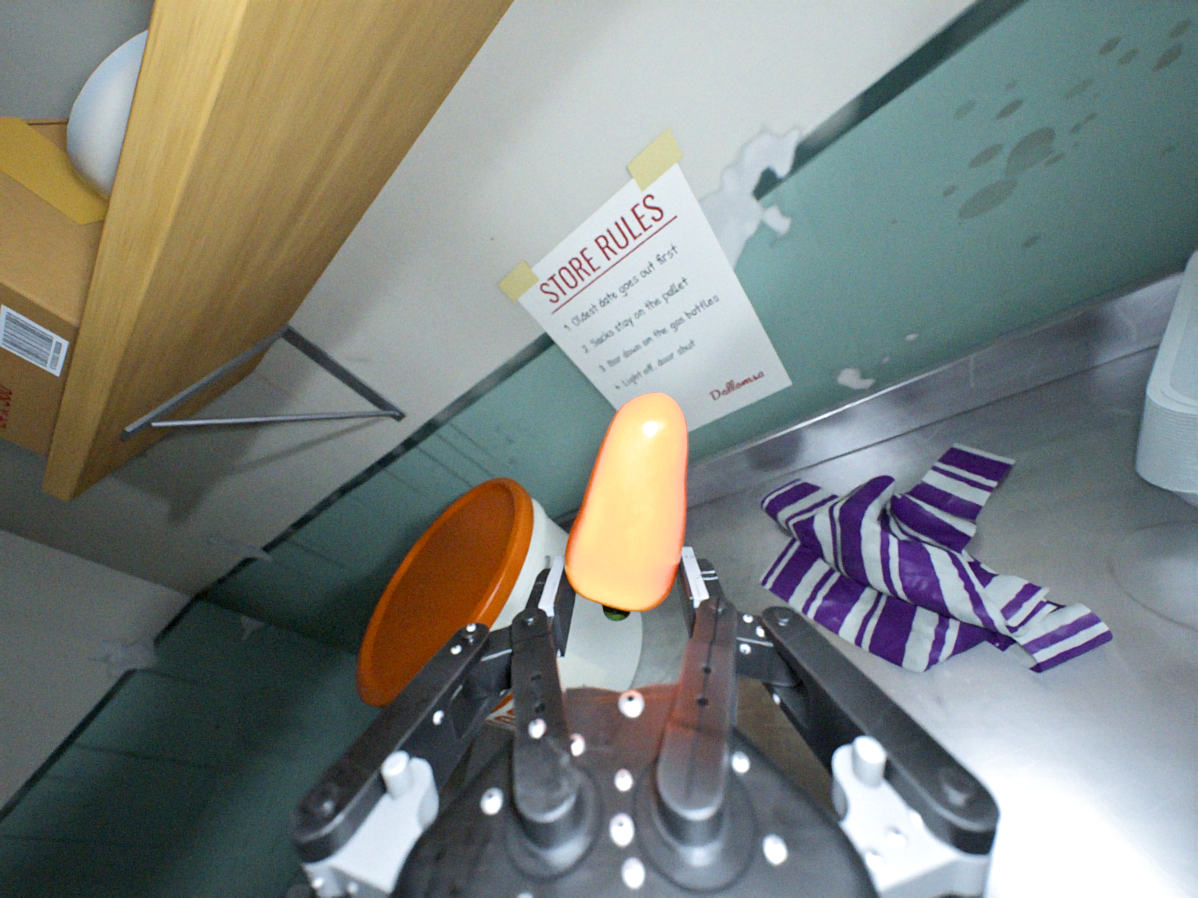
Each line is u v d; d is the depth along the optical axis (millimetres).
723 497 591
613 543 132
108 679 1054
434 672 109
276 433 644
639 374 492
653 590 140
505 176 360
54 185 286
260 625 1333
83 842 939
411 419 591
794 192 346
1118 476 334
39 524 973
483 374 519
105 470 392
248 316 363
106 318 225
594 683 450
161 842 1022
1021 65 282
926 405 445
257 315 380
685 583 139
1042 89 289
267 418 441
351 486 728
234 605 1250
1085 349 383
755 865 63
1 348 282
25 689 957
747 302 416
